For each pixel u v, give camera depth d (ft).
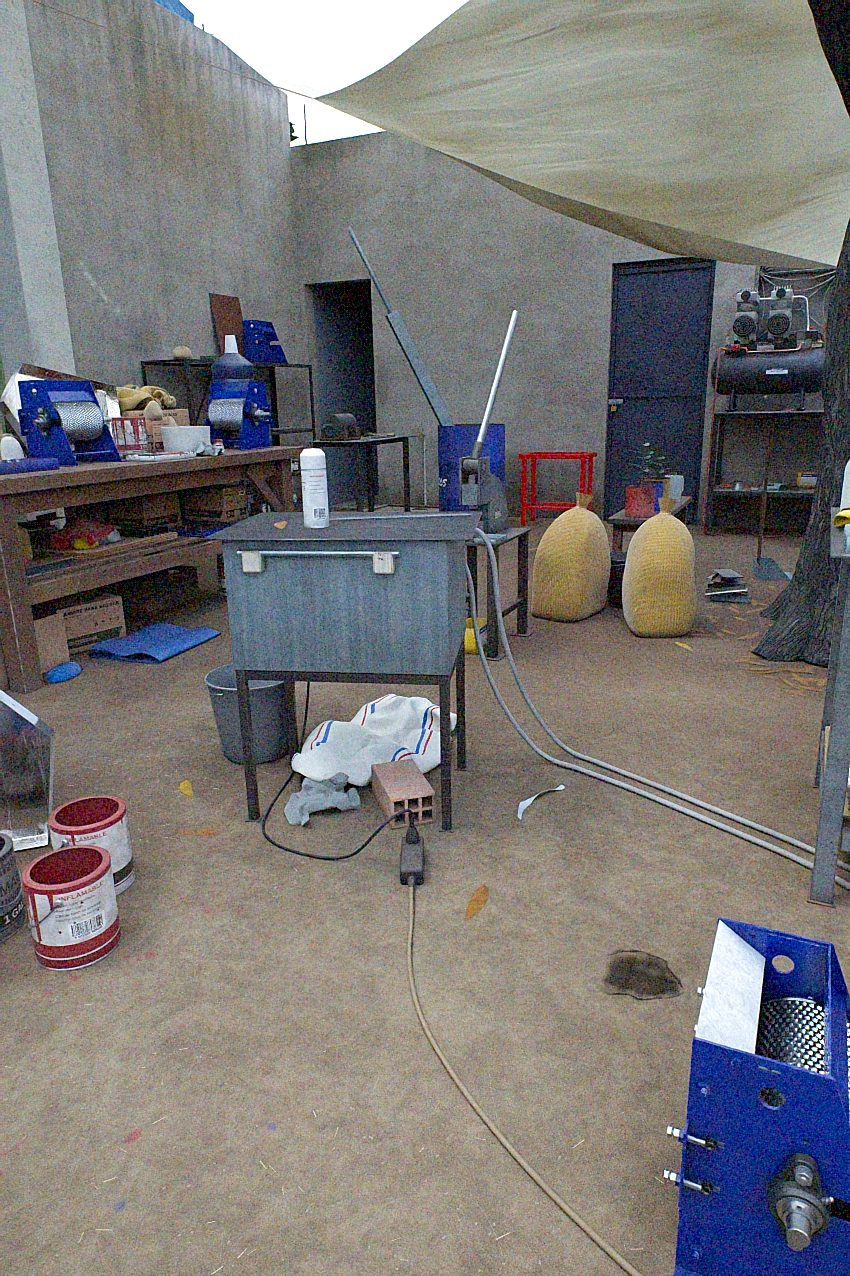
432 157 23.841
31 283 16.959
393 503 27.321
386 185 24.620
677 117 13.209
